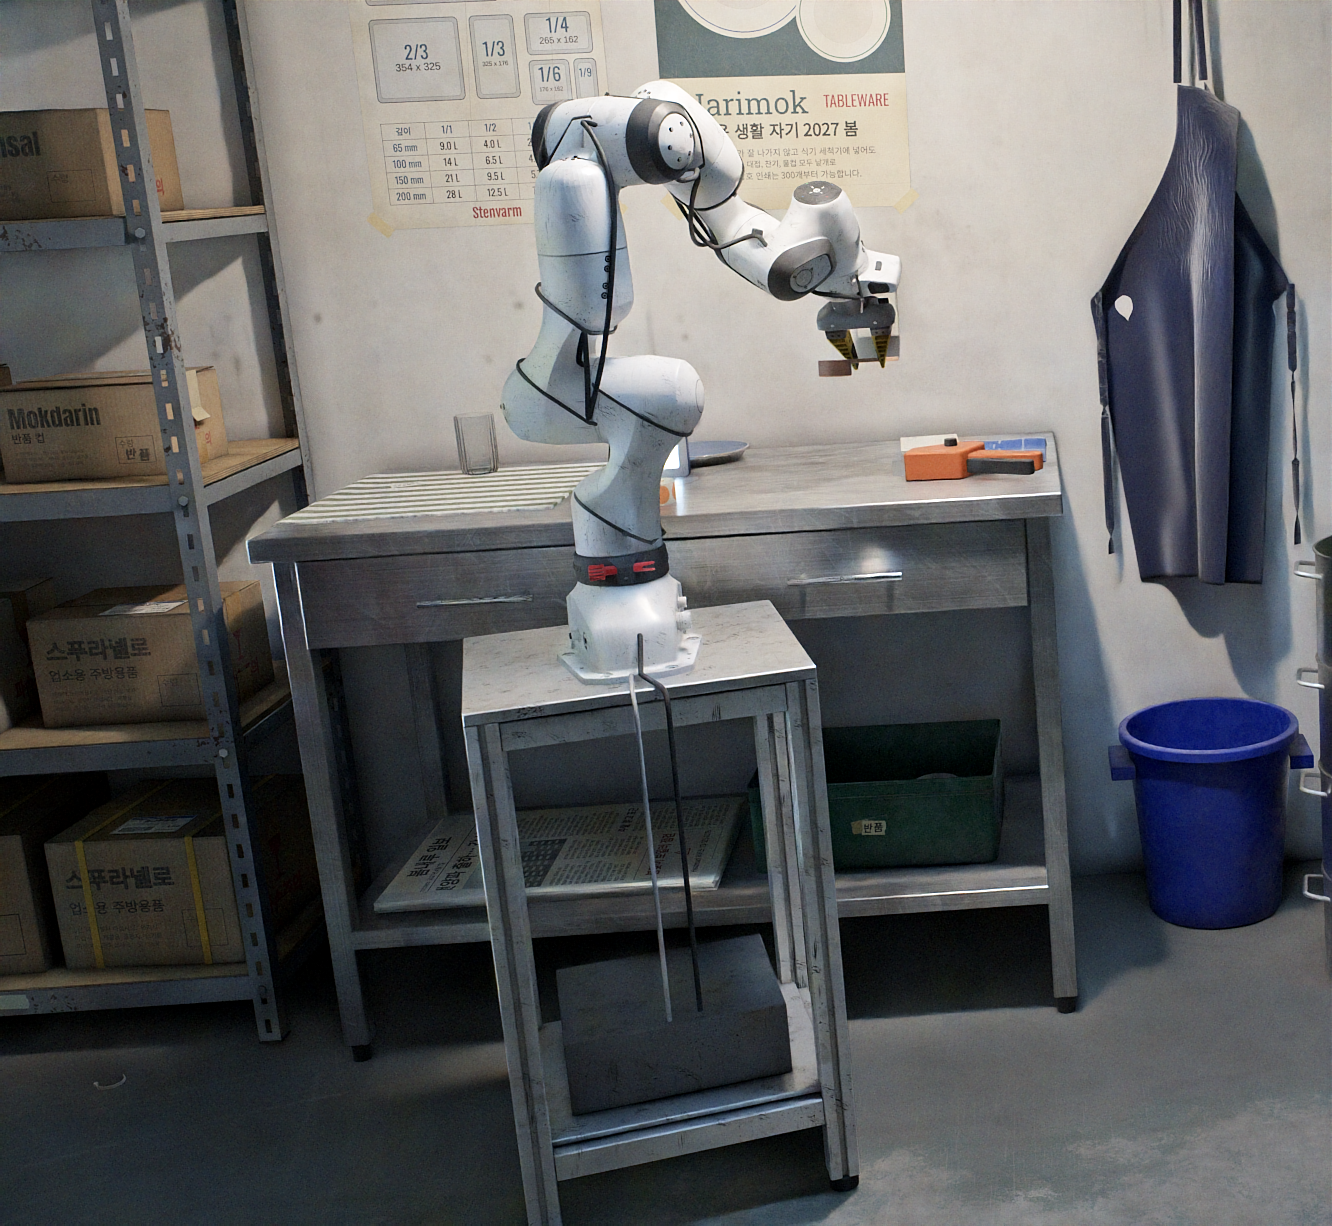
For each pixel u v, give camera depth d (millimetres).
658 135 2252
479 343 3217
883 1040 2870
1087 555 3347
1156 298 3226
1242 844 3163
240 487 2944
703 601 2738
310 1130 2689
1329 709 2868
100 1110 2781
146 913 2977
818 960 2381
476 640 2522
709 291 3216
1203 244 3131
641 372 2303
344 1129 2687
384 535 2680
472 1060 2876
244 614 3061
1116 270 3227
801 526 2705
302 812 3210
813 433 3277
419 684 3268
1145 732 3343
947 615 3359
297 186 3147
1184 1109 2619
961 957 3150
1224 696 3415
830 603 2747
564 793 3398
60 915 2982
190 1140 2679
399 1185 2530
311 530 2724
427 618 2724
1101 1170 2475
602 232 2249
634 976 2561
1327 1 3159
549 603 2728
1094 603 3366
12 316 3172
